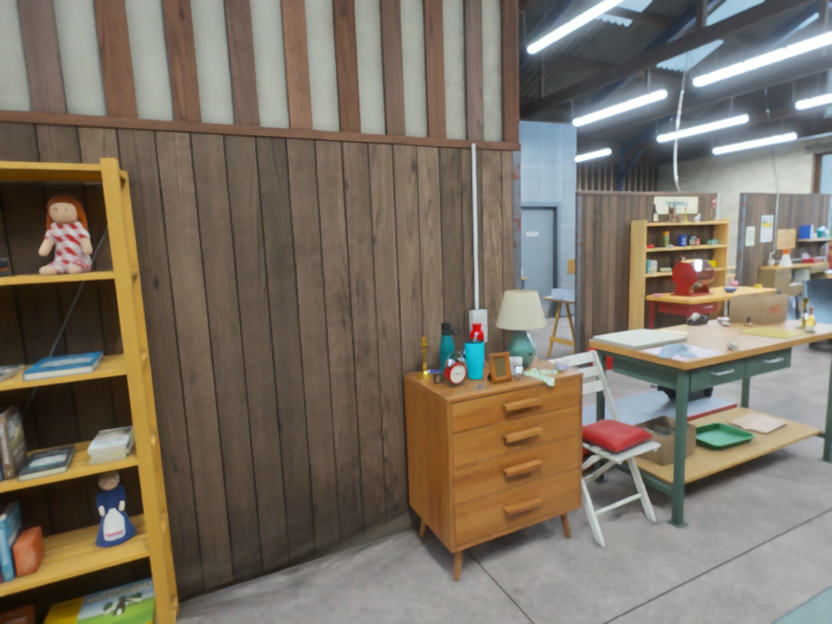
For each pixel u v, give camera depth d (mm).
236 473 2060
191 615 1957
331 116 2102
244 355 2022
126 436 1681
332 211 2116
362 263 2201
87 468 1560
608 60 9443
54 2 1654
